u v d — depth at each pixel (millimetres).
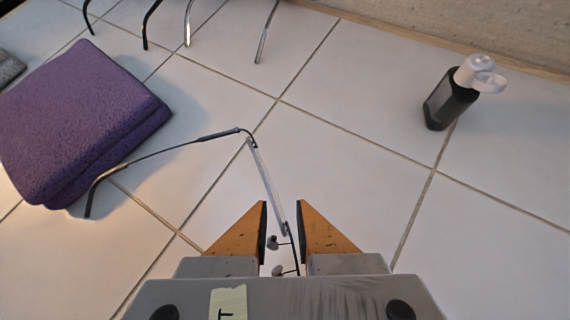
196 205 250
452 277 198
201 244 232
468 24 287
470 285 195
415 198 228
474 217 216
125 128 264
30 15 441
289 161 259
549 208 212
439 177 234
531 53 276
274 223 233
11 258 248
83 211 261
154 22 390
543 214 211
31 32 417
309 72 309
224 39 354
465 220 215
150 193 261
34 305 226
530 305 185
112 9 419
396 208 226
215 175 262
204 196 255
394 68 296
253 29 356
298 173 252
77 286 229
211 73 327
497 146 241
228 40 352
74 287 229
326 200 237
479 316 186
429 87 279
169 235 240
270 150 267
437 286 197
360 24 335
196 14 386
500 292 191
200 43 356
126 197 263
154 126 287
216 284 58
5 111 282
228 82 317
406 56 302
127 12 410
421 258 207
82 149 249
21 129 269
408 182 235
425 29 319
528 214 214
